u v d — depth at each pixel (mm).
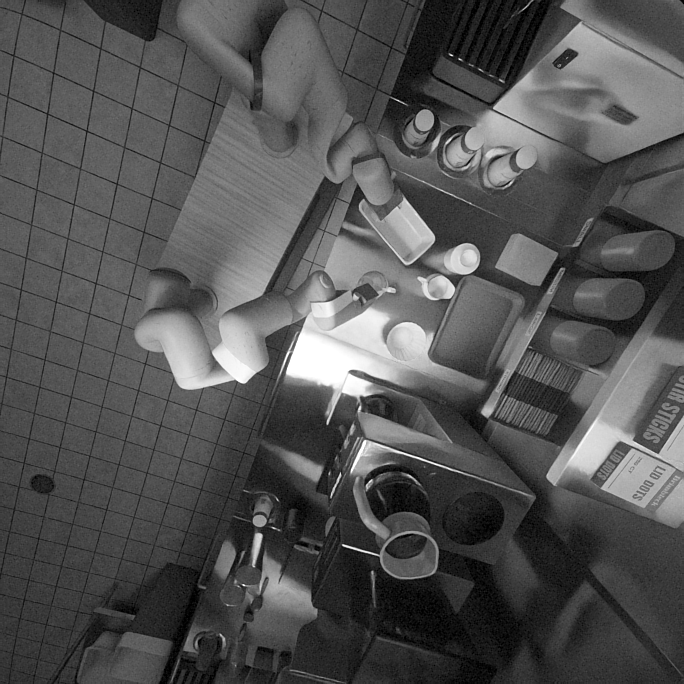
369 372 1234
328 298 799
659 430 535
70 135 1792
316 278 789
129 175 1848
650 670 587
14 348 2070
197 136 1812
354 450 753
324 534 1412
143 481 2340
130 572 2534
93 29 1681
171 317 581
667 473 561
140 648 1973
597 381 845
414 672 669
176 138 1811
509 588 910
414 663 663
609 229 793
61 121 1775
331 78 543
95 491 2346
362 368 1229
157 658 2161
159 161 1836
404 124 1029
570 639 727
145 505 2390
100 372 2129
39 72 1718
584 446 570
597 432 564
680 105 777
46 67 1714
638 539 672
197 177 1029
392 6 1698
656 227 764
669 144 938
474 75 934
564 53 757
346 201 1923
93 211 1889
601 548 729
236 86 509
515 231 1124
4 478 2294
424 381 1250
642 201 951
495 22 956
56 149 1806
